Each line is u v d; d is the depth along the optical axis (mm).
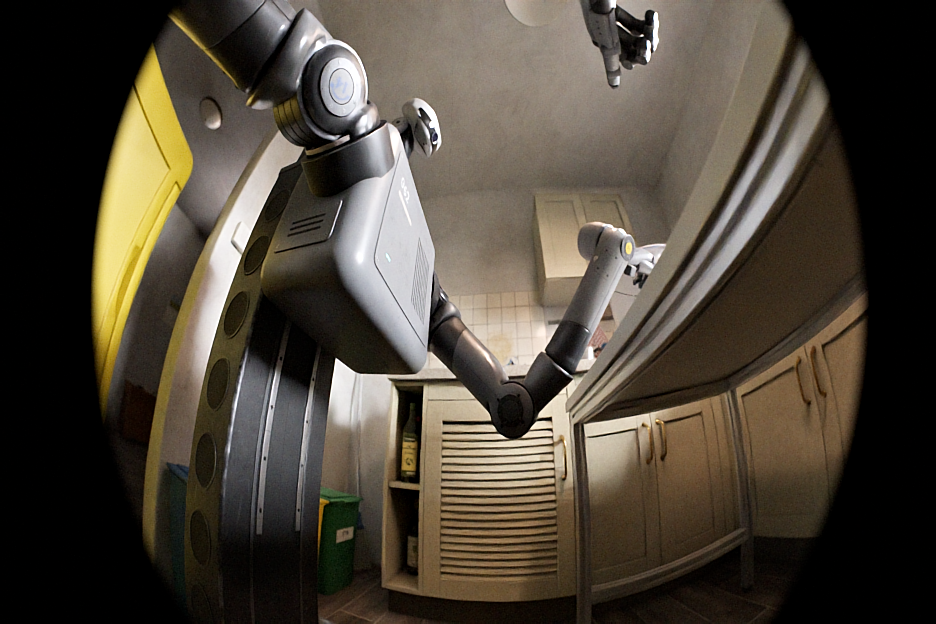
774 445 533
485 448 984
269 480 257
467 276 2001
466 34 1349
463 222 2231
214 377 238
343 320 295
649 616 561
